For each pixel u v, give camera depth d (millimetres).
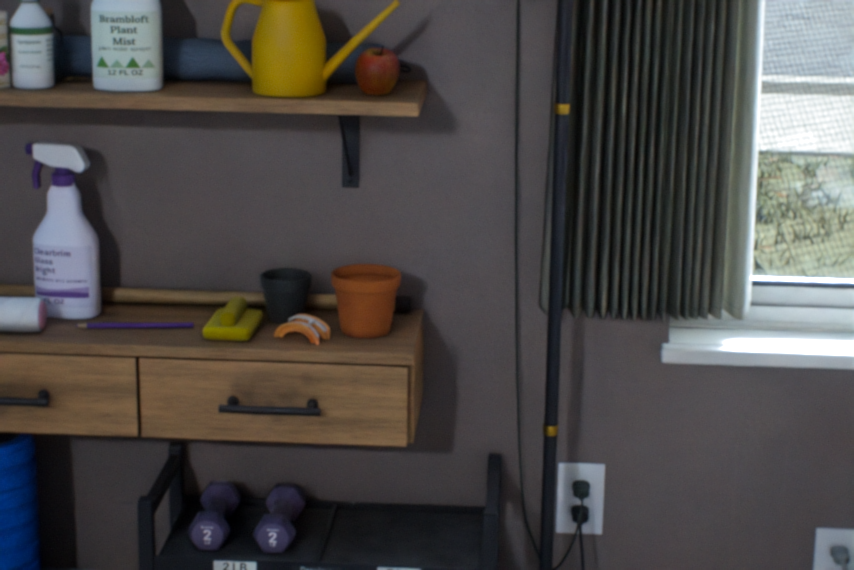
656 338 2685
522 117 2609
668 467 2738
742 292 2613
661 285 2626
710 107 2554
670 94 2555
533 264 2666
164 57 2539
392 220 2662
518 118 2610
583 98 2543
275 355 2492
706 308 2621
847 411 2696
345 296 2531
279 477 2782
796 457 2720
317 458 2769
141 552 2555
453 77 2600
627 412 2718
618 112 2574
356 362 2487
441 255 2672
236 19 2598
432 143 2628
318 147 2640
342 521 2710
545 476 2605
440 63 2596
